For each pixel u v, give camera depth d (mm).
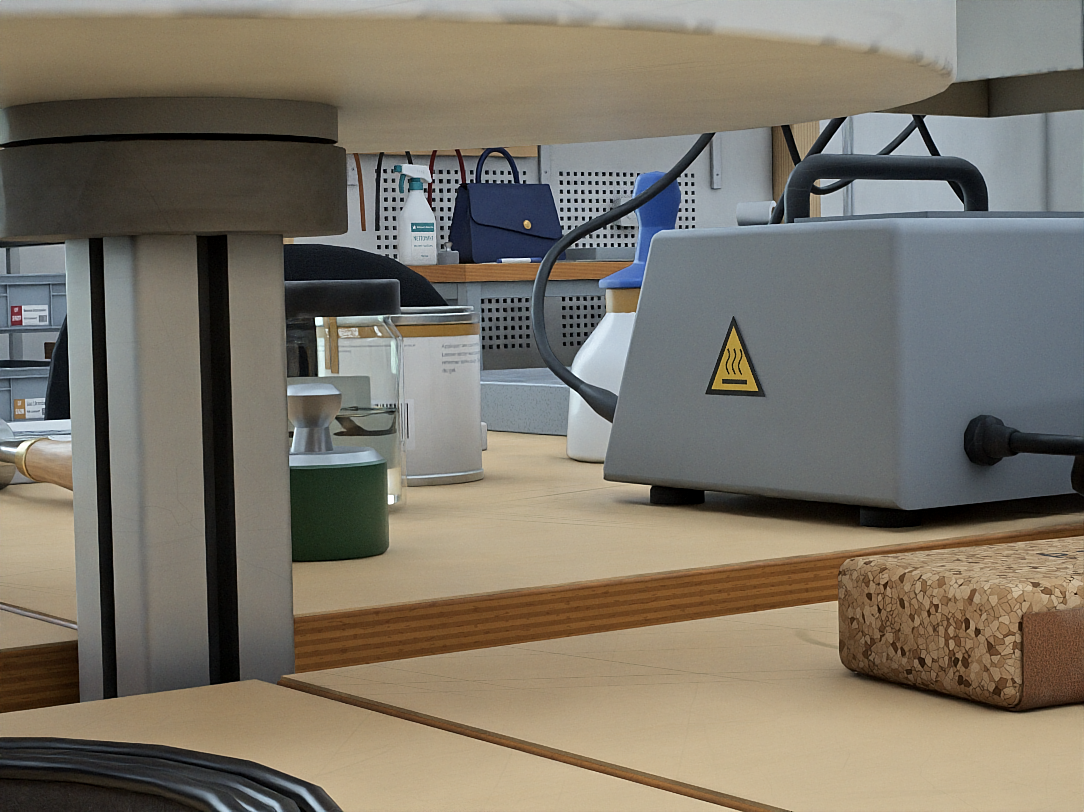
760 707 460
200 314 532
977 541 758
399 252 5395
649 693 479
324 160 519
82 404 536
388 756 420
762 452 821
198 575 521
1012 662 446
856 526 792
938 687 465
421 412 988
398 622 624
